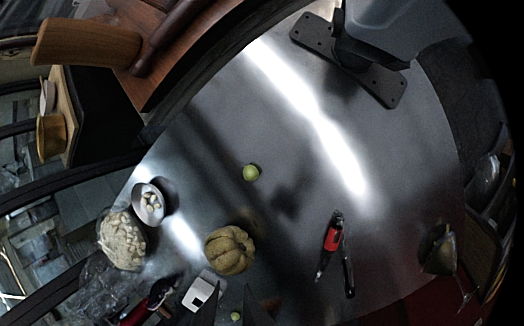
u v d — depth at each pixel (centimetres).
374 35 5.8
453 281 33.7
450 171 13.4
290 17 18.5
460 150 40.2
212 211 37.2
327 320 34.3
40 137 39.3
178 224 42.7
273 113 26.2
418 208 19.1
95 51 21.7
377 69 15.5
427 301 46.9
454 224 14.1
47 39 10.6
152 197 40.8
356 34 7.2
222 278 43.0
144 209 45.1
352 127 21.7
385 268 24.7
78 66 40.9
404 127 17.2
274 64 23.2
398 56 6.4
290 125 25.8
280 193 30.1
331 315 33.4
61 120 38.4
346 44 9.7
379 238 24.2
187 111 32.1
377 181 22.2
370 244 25.3
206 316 15.0
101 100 44.8
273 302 39.1
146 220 44.1
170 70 29.6
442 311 28.5
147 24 27.1
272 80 24.3
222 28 24.9
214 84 28.3
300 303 35.9
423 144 16.0
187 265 46.9
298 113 24.6
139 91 34.0
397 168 19.8
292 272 34.1
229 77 26.8
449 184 14.0
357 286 28.5
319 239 29.5
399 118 17.2
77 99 37.6
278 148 27.8
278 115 26.0
